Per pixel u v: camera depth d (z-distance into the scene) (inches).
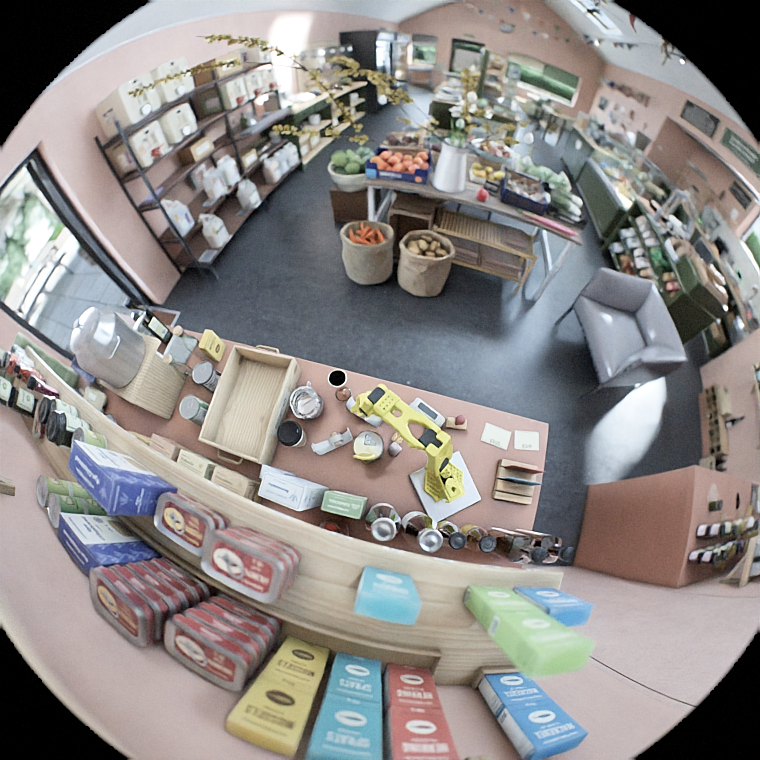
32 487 8.46
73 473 8.71
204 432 27.58
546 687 8.33
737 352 50.30
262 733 3.37
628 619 15.92
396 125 139.00
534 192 58.64
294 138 94.07
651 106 57.22
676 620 10.41
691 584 19.21
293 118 83.22
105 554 8.09
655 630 10.73
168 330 35.68
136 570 8.43
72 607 3.99
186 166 60.99
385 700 7.57
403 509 28.01
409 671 9.93
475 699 8.35
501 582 12.51
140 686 3.03
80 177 27.63
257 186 95.72
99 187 36.27
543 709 5.24
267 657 9.72
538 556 16.53
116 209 46.80
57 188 23.28
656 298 53.26
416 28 125.97
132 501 10.01
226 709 4.52
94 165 29.88
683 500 28.28
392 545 26.65
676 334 48.46
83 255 86.92
